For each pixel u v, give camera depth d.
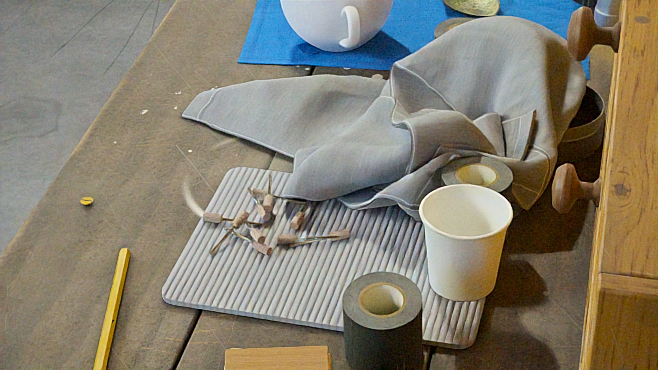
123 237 0.994
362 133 1.036
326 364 0.826
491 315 0.917
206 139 1.102
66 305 0.931
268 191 1.013
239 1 1.302
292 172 1.061
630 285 0.546
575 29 0.847
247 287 0.937
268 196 1.004
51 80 2.972
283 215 1.006
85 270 0.962
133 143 1.098
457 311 0.914
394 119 1.015
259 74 1.187
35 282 0.952
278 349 0.838
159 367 0.878
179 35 1.247
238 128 1.102
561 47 1.092
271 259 0.963
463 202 0.935
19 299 0.937
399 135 1.042
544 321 0.912
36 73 2.998
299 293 0.931
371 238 0.982
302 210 1.003
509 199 0.960
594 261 0.753
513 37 1.084
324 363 0.827
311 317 0.910
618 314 0.549
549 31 1.099
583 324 0.909
